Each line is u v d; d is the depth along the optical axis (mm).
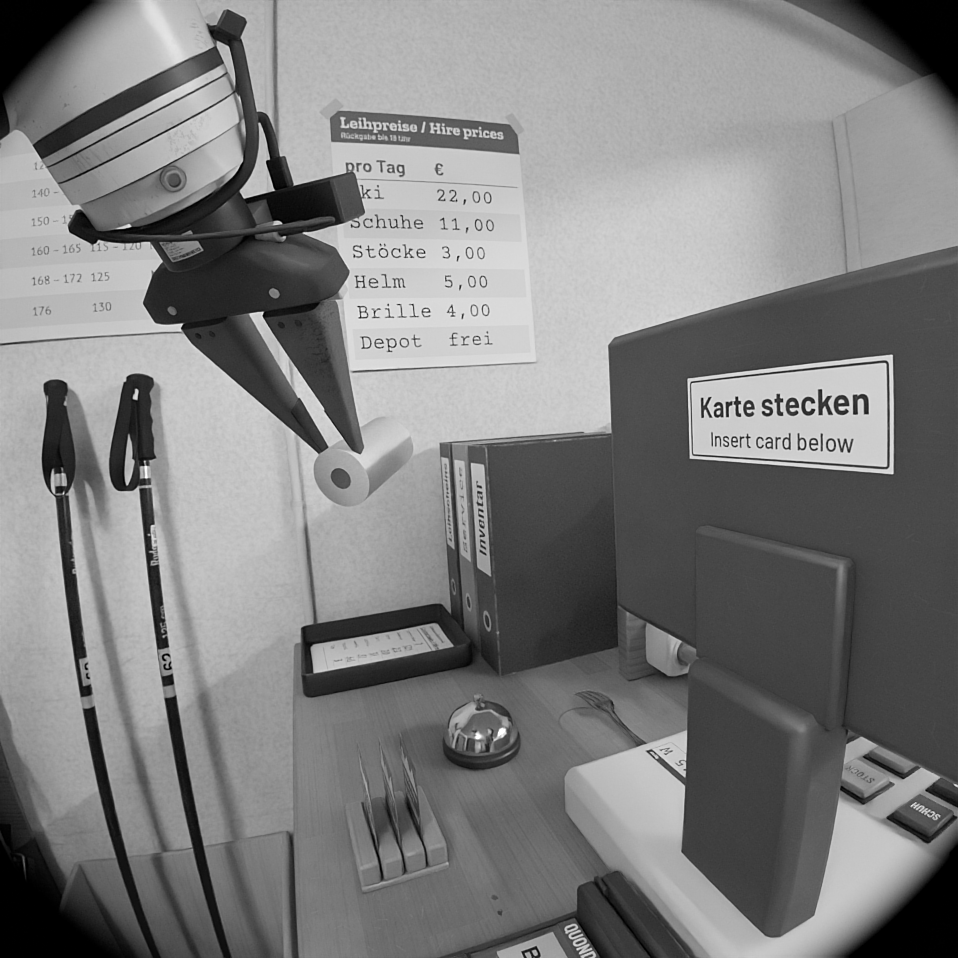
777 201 1142
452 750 535
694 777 309
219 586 831
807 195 1173
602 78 979
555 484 723
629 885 293
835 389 230
